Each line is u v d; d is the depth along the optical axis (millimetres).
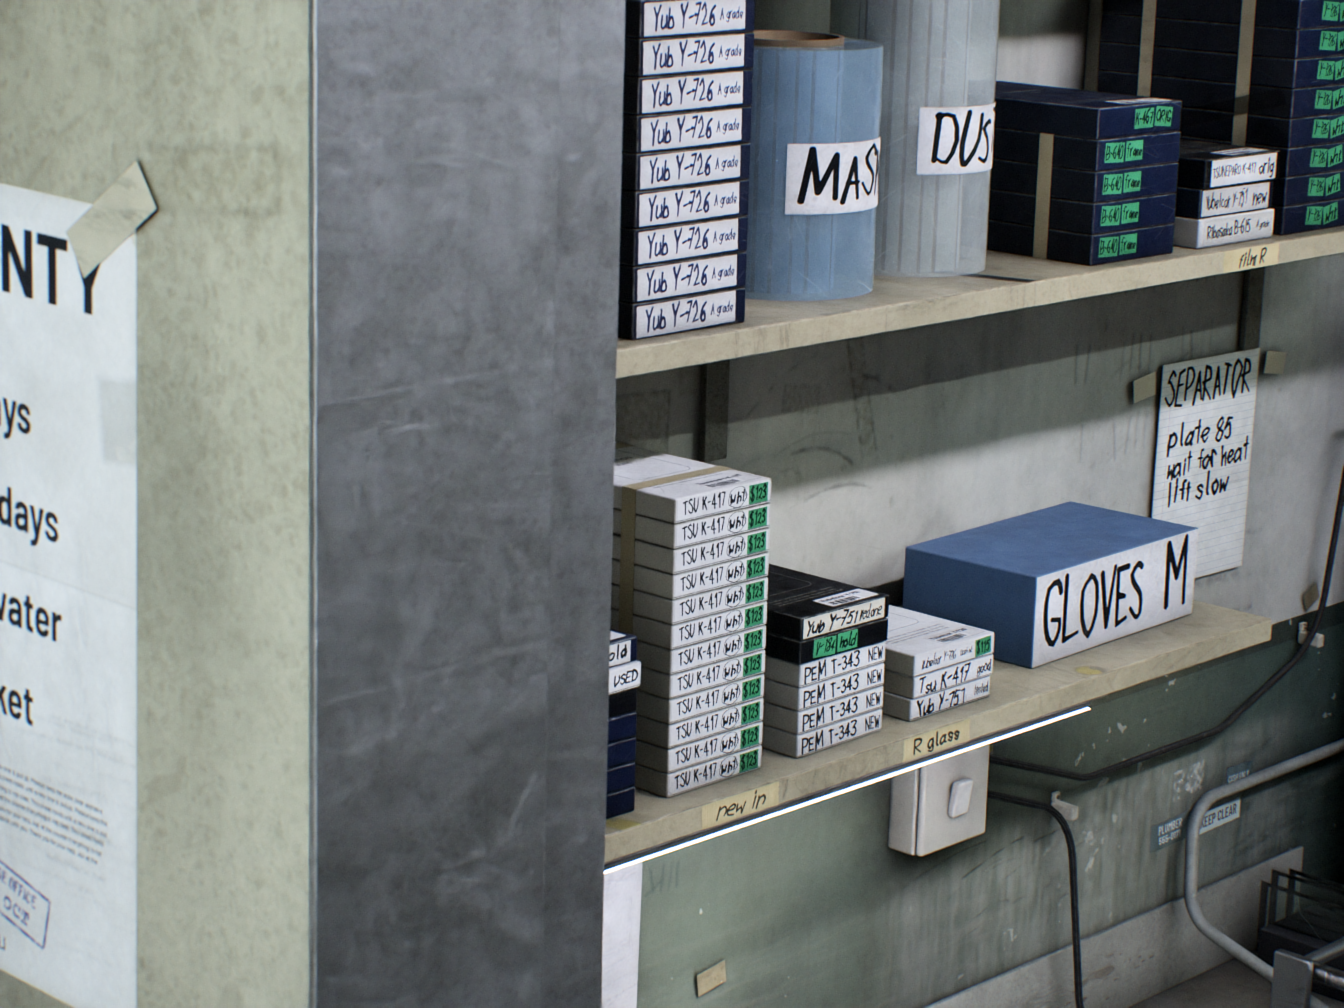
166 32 966
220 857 1014
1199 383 2591
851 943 2378
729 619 1888
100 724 1049
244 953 1013
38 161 1026
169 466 1000
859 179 1923
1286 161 2256
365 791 982
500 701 1021
